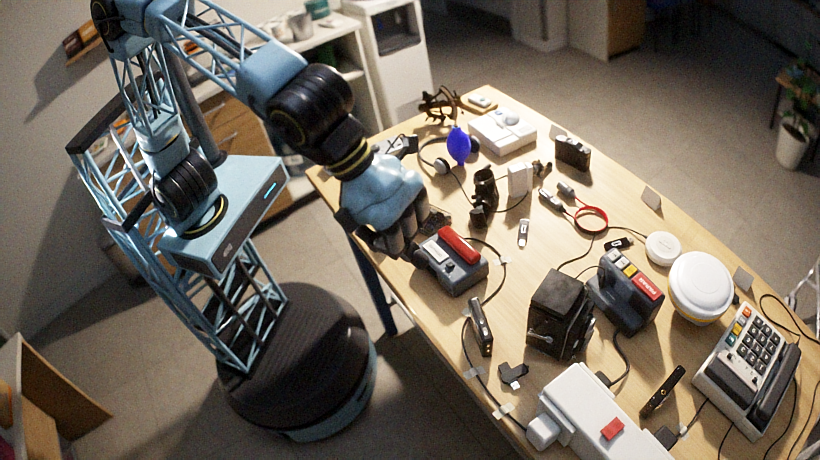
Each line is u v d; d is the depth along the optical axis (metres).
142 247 0.936
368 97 2.261
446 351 0.789
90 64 1.595
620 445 0.516
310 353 1.447
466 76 3.155
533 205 0.995
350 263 2.100
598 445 0.526
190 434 1.574
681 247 0.816
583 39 3.164
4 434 0.770
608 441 0.526
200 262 0.925
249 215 1.032
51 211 1.857
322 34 1.849
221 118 1.818
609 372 0.696
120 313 2.115
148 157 0.800
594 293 0.776
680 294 0.669
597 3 2.784
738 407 0.529
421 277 0.911
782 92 2.646
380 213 0.544
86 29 1.385
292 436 1.409
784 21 2.964
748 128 2.342
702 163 2.174
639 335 0.729
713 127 2.390
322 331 1.503
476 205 0.962
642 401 0.642
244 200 1.020
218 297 1.247
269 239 2.304
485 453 1.401
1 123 1.336
